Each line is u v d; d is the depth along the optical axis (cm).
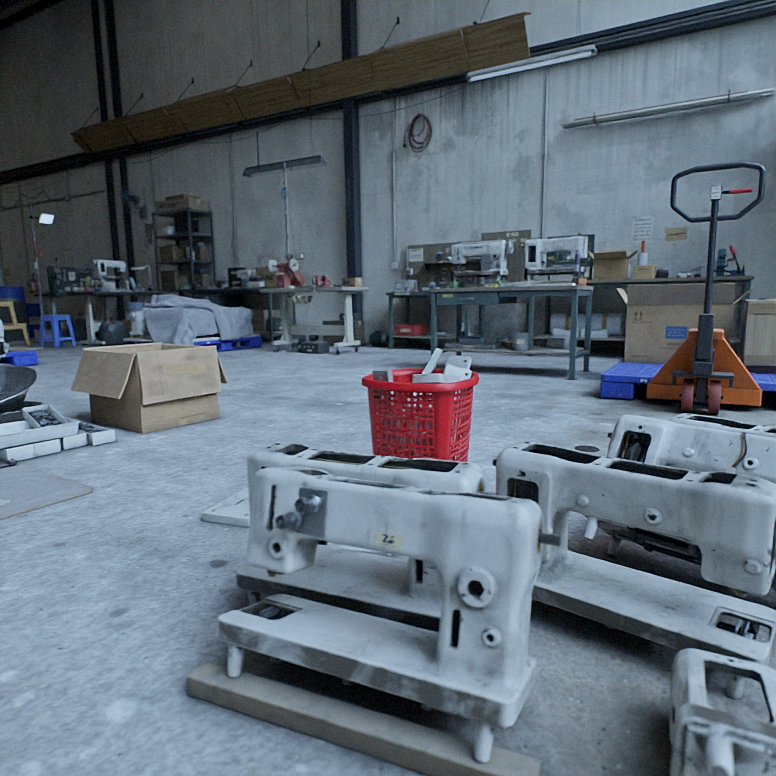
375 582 107.2
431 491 89.3
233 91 785.1
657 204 584.8
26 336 850.0
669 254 585.8
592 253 596.9
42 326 801.2
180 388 278.8
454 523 77.7
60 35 1021.4
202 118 846.4
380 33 711.3
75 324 936.5
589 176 613.5
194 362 285.6
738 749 56.6
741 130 540.6
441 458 168.2
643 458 131.5
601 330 573.4
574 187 622.7
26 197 1146.1
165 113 863.9
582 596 101.2
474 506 77.5
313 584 106.8
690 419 139.2
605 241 614.7
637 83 578.3
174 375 276.4
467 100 668.3
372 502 84.6
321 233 798.9
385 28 707.0
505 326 684.2
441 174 697.5
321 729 79.6
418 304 738.6
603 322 596.2
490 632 74.3
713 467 119.0
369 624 92.4
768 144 531.8
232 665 87.7
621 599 100.1
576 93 608.2
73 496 180.6
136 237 996.2
